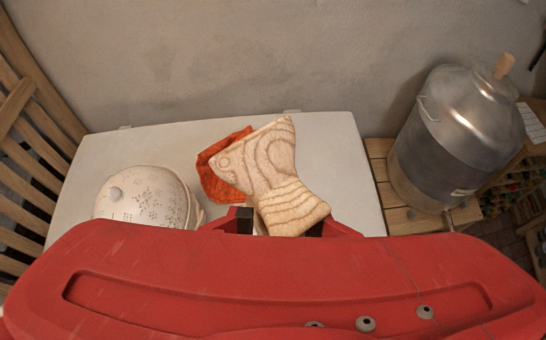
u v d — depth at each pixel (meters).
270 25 0.557
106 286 0.061
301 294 0.065
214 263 0.077
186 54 0.615
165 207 0.367
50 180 0.626
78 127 0.757
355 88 0.738
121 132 0.697
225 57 0.631
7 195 0.603
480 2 0.426
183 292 0.063
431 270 0.072
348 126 0.662
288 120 0.123
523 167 0.651
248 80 0.707
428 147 0.580
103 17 0.467
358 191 0.551
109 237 0.083
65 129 0.712
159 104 0.760
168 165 0.615
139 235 0.088
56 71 0.563
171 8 0.490
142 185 0.363
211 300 0.063
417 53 0.610
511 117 0.410
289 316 0.060
